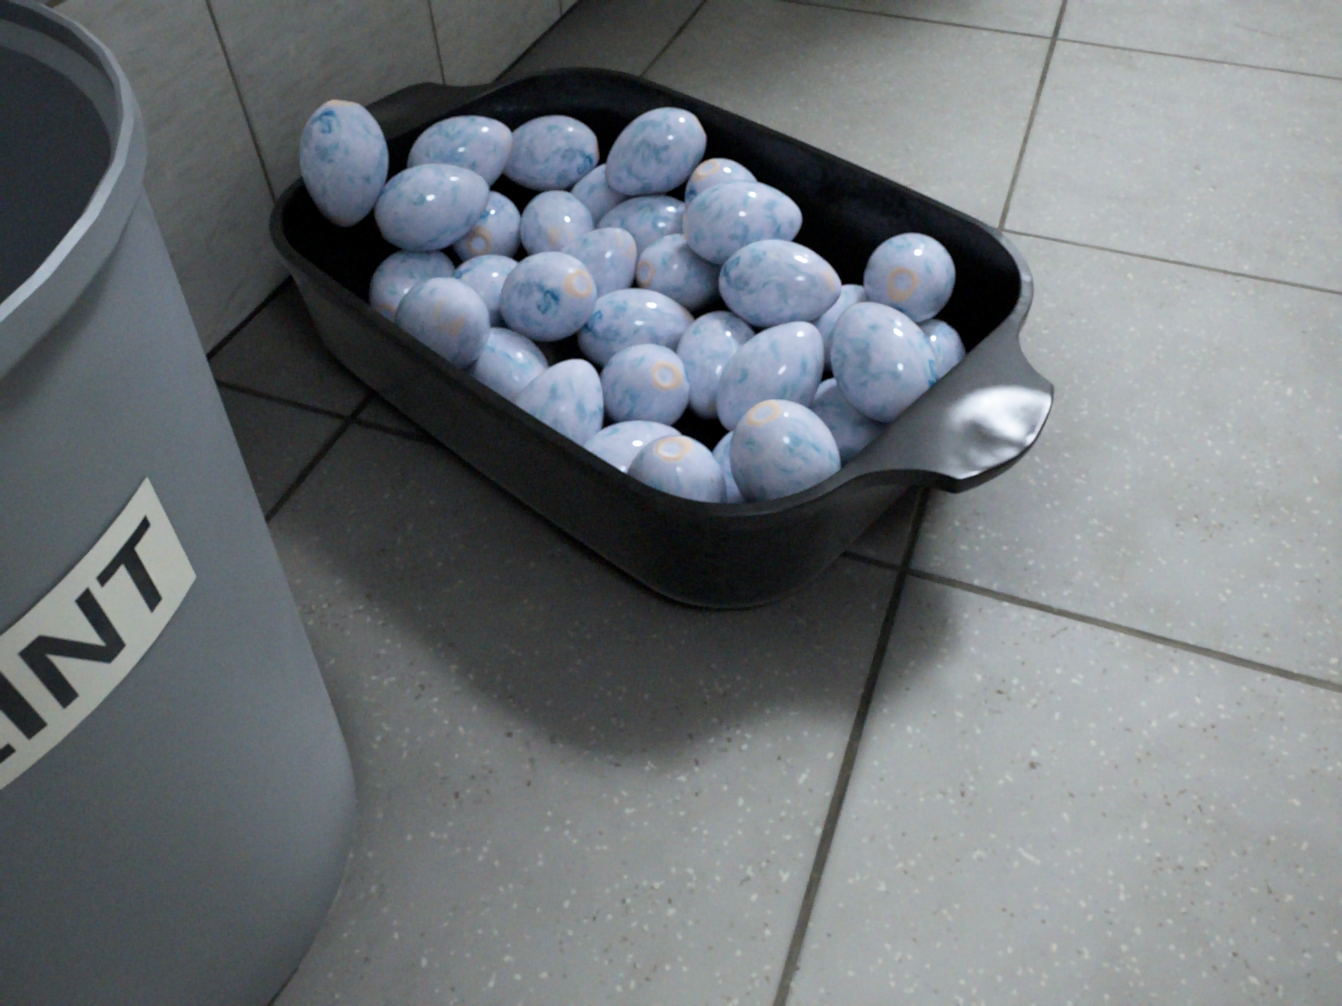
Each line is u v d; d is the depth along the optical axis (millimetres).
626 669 450
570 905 381
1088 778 413
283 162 609
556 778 415
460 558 493
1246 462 531
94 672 217
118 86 219
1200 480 522
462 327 475
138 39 491
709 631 463
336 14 620
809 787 412
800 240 613
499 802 409
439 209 551
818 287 513
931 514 509
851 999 358
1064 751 421
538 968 366
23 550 190
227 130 560
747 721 432
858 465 411
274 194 609
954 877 387
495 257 570
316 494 522
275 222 533
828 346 539
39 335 175
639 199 609
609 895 383
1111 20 888
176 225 544
